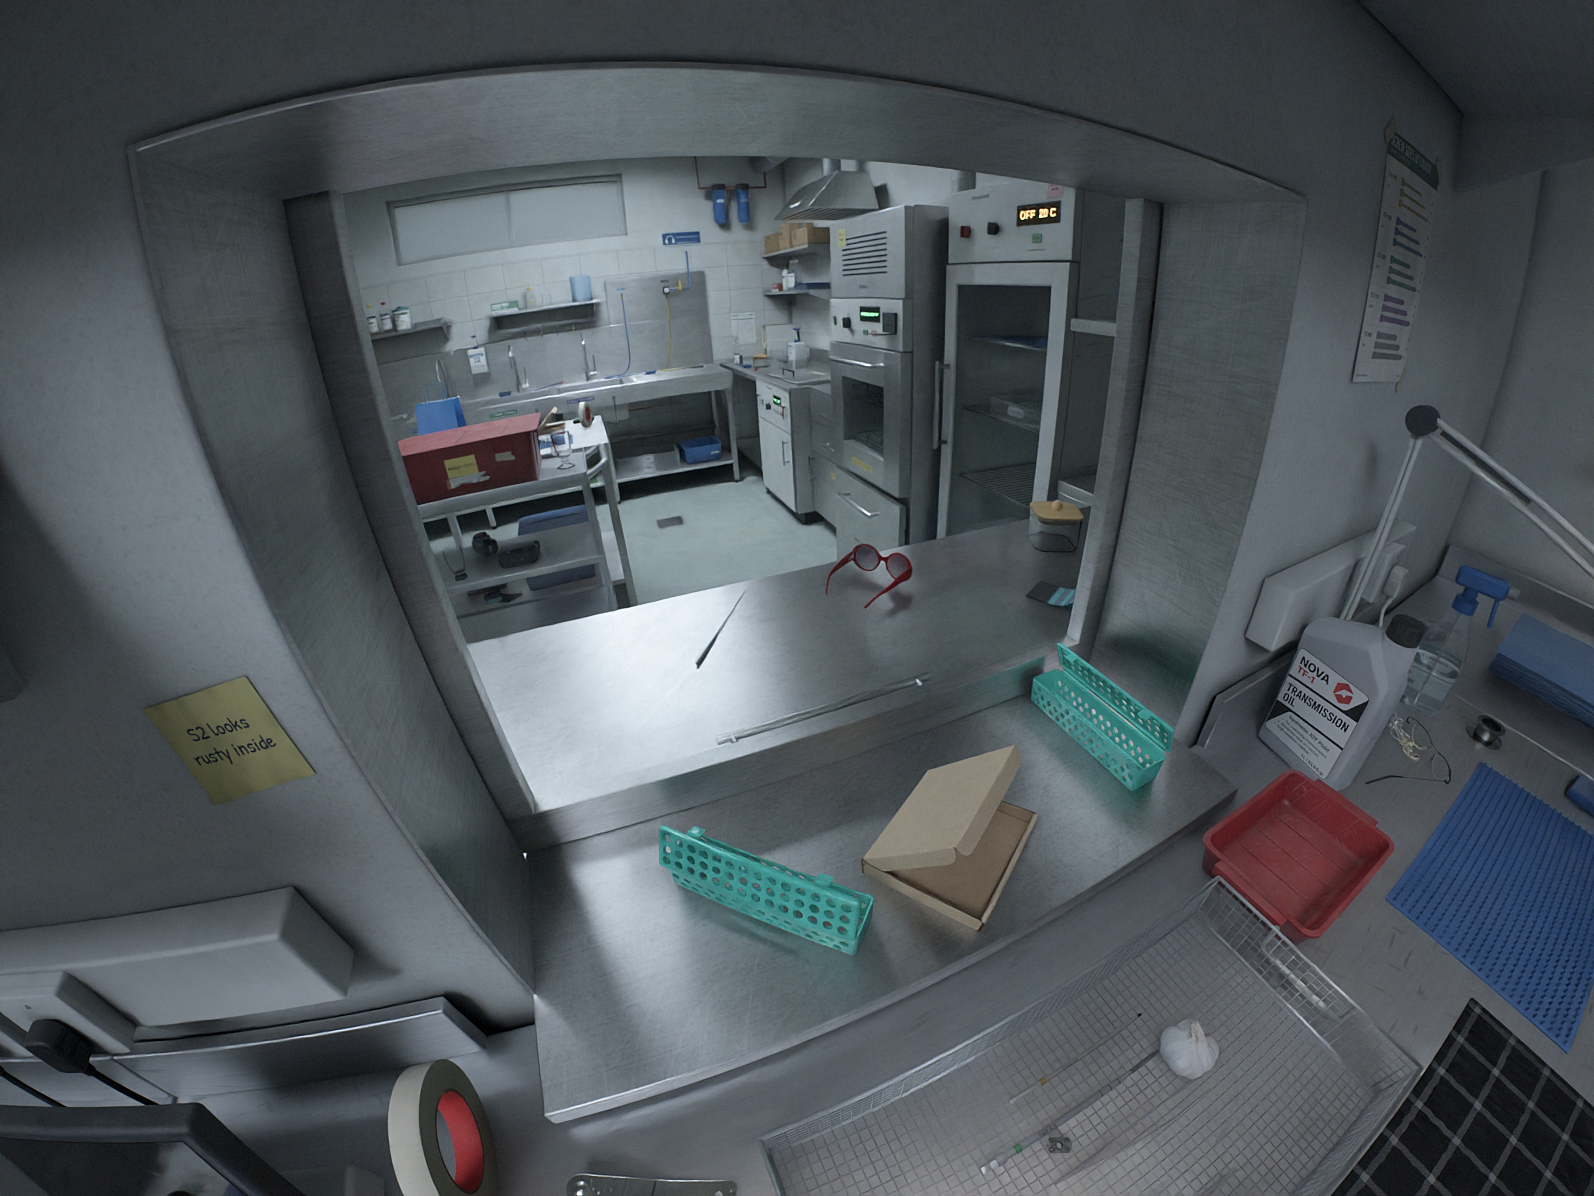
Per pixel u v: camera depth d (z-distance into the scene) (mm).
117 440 170
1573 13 175
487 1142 328
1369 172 409
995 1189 314
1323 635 597
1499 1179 197
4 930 198
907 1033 434
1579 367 707
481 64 178
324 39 146
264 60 139
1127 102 290
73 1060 178
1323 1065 339
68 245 129
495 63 180
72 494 167
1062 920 520
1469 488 1002
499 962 401
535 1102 372
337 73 155
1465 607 620
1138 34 270
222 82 135
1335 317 475
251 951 255
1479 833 495
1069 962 478
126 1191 143
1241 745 705
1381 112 382
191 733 233
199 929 250
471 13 165
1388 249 472
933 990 469
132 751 220
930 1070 376
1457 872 461
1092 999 440
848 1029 441
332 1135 311
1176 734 701
